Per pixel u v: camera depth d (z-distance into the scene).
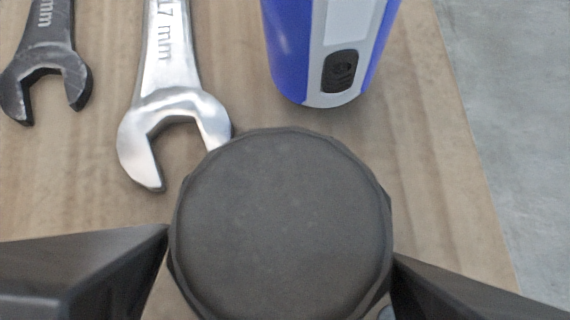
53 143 0.142
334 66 0.111
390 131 0.142
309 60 0.109
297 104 0.146
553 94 1.049
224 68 0.152
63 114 0.146
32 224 0.132
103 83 0.150
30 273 0.055
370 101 0.146
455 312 0.069
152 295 0.123
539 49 1.099
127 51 0.155
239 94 0.148
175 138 0.142
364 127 0.142
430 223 0.130
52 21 0.155
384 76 0.150
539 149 0.995
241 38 0.157
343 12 0.092
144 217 0.132
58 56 0.148
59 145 0.142
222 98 0.147
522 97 1.047
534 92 1.052
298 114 0.145
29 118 0.142
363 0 0.090
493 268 0.125
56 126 0.144
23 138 0.143
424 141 0.140
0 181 0.137
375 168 0.137
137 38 0.158
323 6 0.089
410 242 0.128
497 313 0.066
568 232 0.922
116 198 0.134
